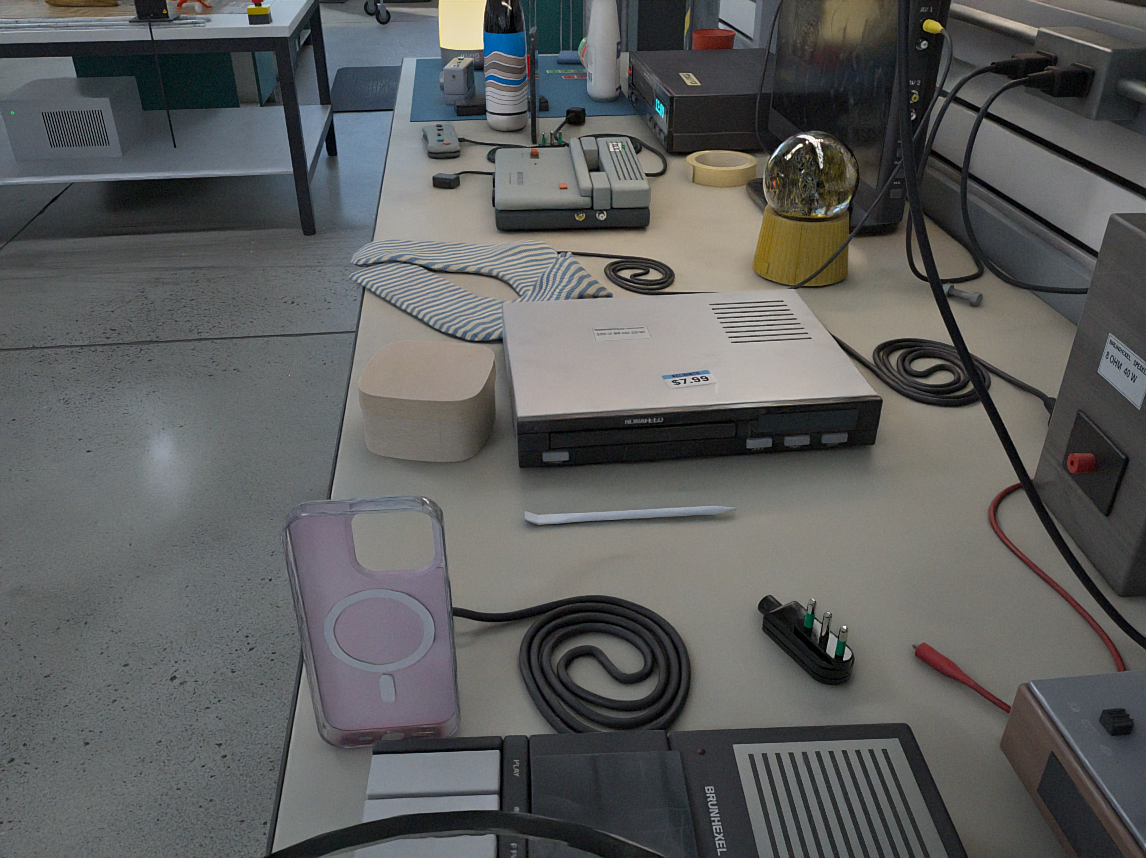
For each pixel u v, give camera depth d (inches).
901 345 36.20
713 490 28.43
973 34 44.08
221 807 59.18
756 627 23.46
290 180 169.59
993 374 34.57
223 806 59.24
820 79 47.28
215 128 163.40
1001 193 45.46
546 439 28.68
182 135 159.53
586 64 77.33
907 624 23.53
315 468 91.29
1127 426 23.73
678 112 57.16
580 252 44.51
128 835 57.52
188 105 182.25
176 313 121.60
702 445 29.42
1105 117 33.65
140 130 158.45
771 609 23.31
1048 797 17.95
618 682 21.94
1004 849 18.27
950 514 27.38
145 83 179.47
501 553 25.94
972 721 20.93
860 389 29.88
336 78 242.87
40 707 66.09
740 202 51.19
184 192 163.93
